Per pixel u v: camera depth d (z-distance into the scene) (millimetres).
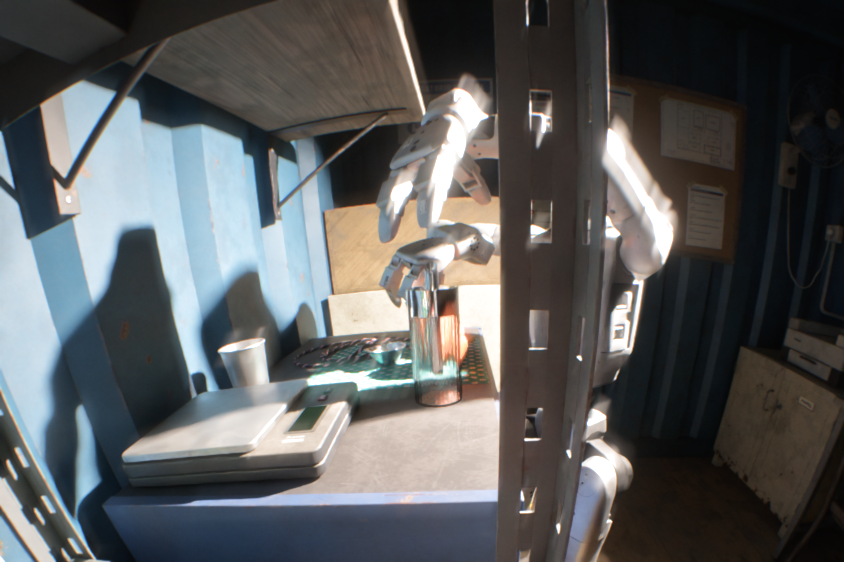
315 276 991
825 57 812
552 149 126
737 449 1735
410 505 304
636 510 1682
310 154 810
